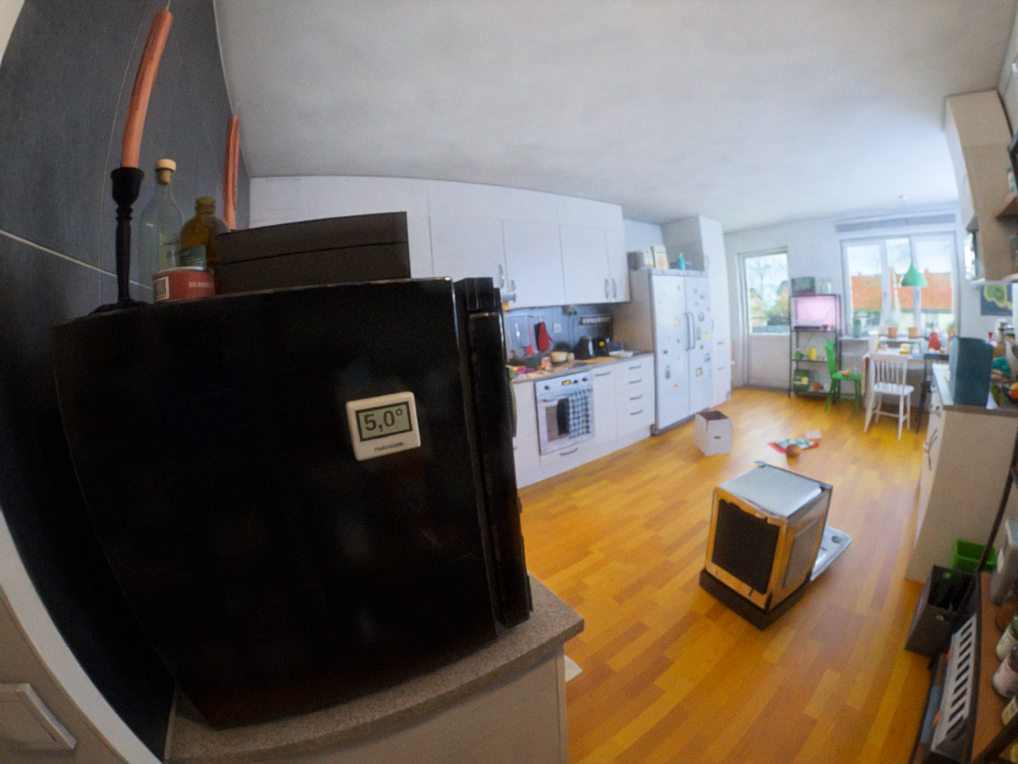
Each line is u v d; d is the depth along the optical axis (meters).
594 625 1.379
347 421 0.326
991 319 2.049
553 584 1.697
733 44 1.062
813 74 1.123
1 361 0.137
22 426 0.160
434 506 0.377
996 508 0.673
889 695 0.564
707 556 1.455
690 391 3.930
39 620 0.106
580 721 0.913
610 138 2.064
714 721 0.793
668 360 3.655
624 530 2.108
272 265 0.324
